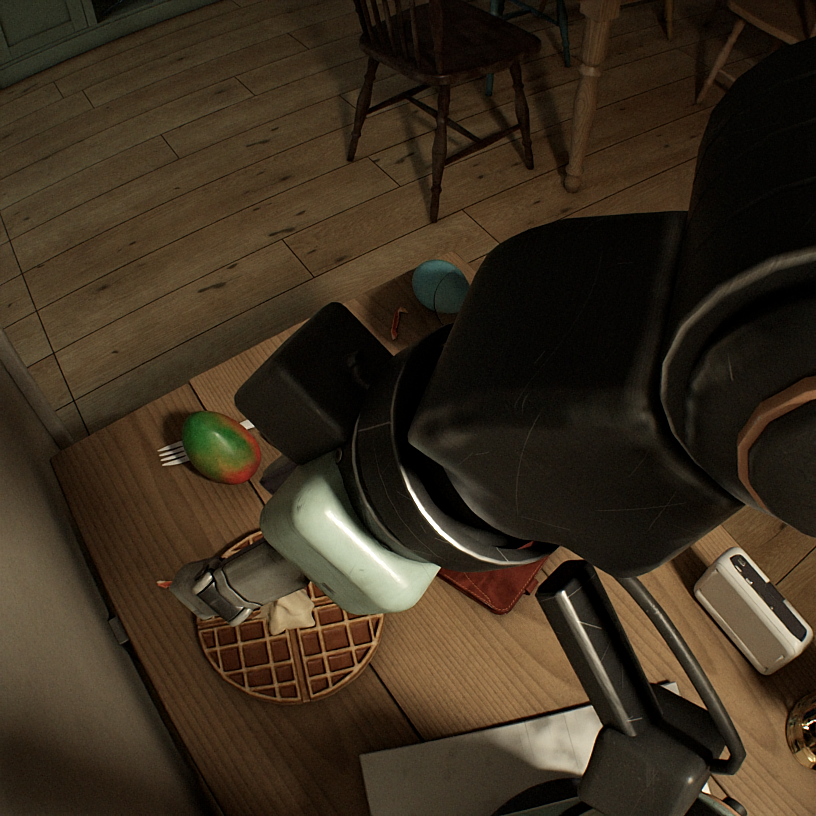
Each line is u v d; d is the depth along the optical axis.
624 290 0.095
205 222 2.165
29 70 2.762
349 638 0.668
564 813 0.416
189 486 0.778
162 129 2.463
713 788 0.590
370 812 0.582
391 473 0.126
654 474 0.090
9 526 0.533
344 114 2.463
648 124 2.429
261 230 2.135
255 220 2.161
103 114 2.551
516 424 0.094
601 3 1.645
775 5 2.153
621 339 0.091
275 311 1.955
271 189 2.240
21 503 0.618
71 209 2.239
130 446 0.807
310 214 2.168
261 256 2.073
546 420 0.091
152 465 0.793
